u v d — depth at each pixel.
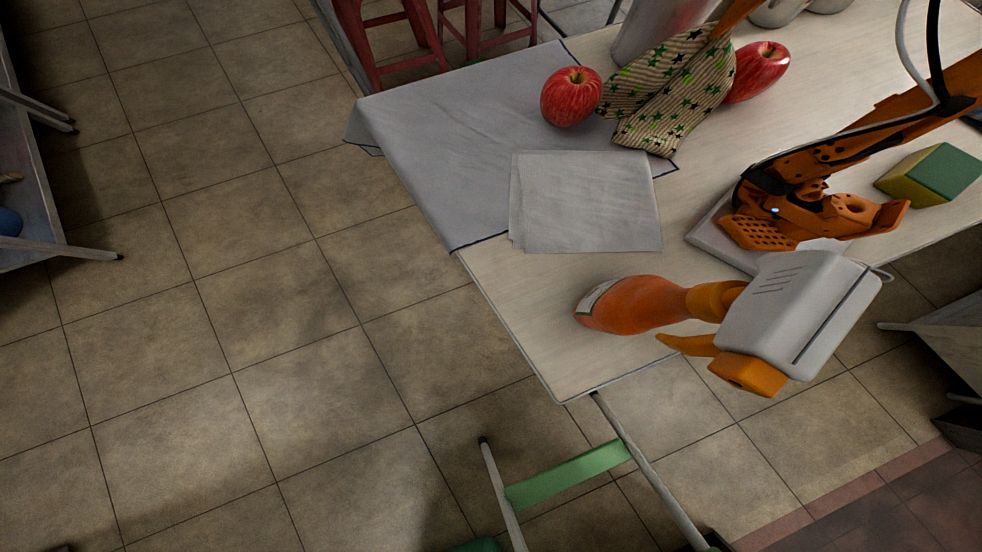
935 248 1.093
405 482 0.890
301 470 0.897
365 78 0.798
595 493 0.884
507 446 0.916
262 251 1.081
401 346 0.994
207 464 0.901
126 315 1.019
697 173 0.368
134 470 0.896
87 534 0.853
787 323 0.102
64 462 0.901
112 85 1.278
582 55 0.417
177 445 0.914
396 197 1.141
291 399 0.950
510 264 0.336
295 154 1.190
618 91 0.348
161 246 1.085
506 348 0.994
